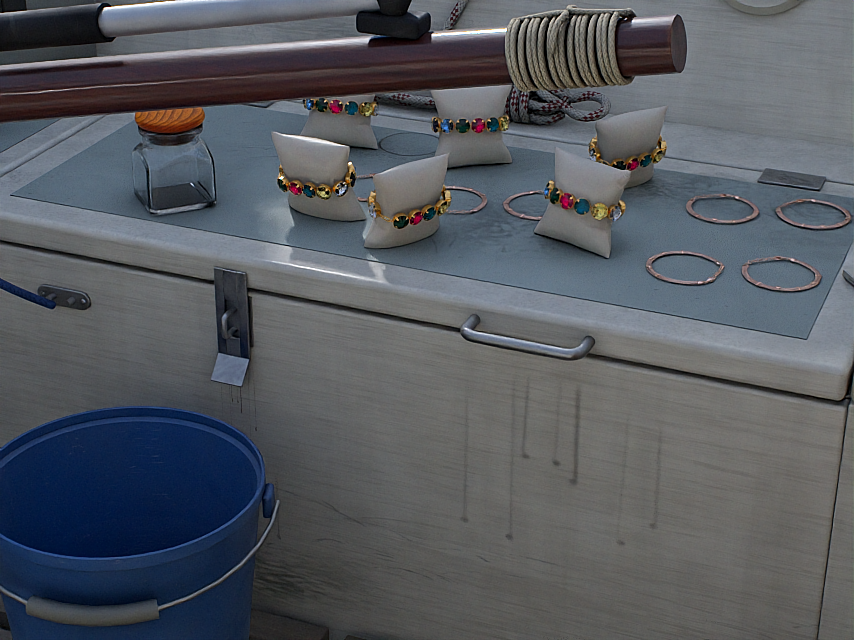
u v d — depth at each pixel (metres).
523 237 1.532
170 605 1.339
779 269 1.474
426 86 0.989
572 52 0.937
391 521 1.553
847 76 1.728
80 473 1.533
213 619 1.403
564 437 1.442
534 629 1.541
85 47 1.935
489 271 1.468
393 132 1.771
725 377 1.356
